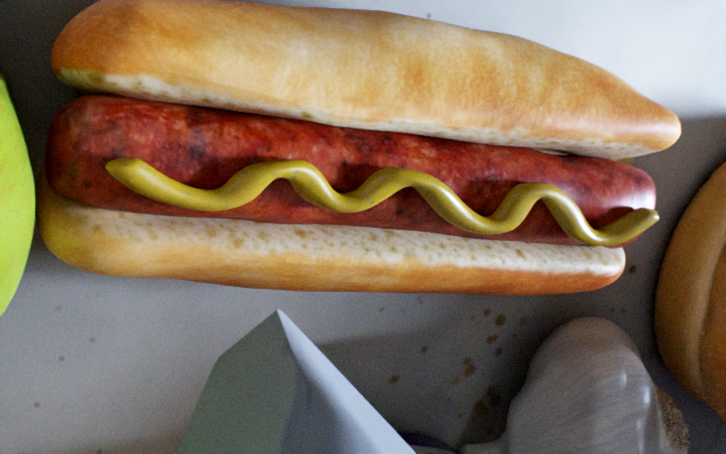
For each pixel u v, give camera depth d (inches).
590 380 9.13
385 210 6.99
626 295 11.07
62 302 7.88
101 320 8.11
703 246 10.36
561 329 10.04
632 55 9.71
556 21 9.11
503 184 7.33
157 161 5.95
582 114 7.35
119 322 8.19
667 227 10.94
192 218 6.62
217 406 4.25
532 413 9.74
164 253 6.33
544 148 7.75
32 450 8.28
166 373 8.60
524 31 8.98
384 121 6.56
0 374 7.87
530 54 7.49
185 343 8.57
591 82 7.58
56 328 7.94
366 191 6.67
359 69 6.50
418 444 10.00
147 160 5.92
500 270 7.72
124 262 6.24
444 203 6.93
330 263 6.92
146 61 5.70
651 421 9.21
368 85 6.49
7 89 5.93
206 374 8.81
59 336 7.98
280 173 6.22
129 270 6.36
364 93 6.46
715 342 10.38
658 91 10.07
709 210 10.44
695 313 10.52
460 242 7.59
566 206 7.43
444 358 10.12
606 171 7.95
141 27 5.75
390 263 7.15
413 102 6.64
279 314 4.75
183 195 5.95
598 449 8.95
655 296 11.13
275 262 6.72
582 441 9.08
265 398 3.97
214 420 4.14
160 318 8.36
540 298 10.43
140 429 8.70
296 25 6.58
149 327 8.34
